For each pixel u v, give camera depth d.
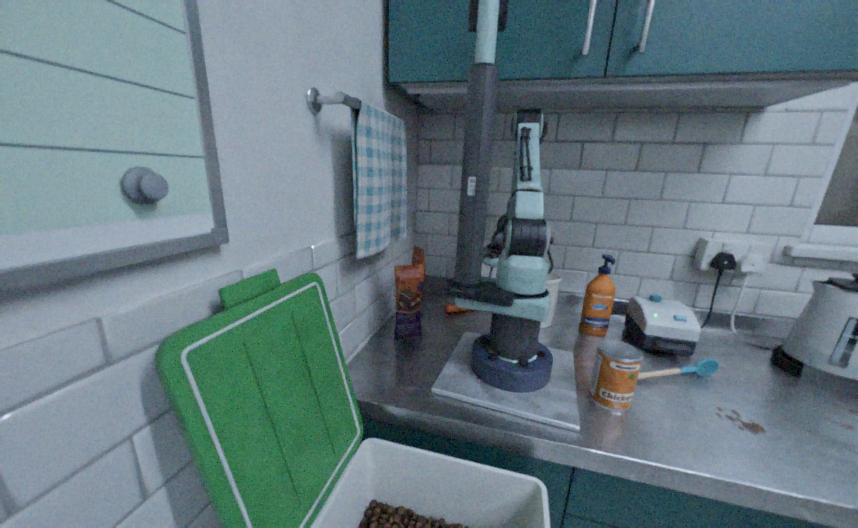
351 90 0.632
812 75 0.585
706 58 0.594
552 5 0.631
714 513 0.541
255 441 0.369
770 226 0.889
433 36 0.697
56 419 0.252
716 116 0.857
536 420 0.582
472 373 0.696
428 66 0.714
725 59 0.588
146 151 0.283
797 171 0.844
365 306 0.795
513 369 0.636
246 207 0.415
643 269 0.996
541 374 0.640
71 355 0.257
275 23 0.429
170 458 0.346
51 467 0.252
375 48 0.710
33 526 0.246
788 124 0.825
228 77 0.370
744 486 0.478
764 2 0.556
